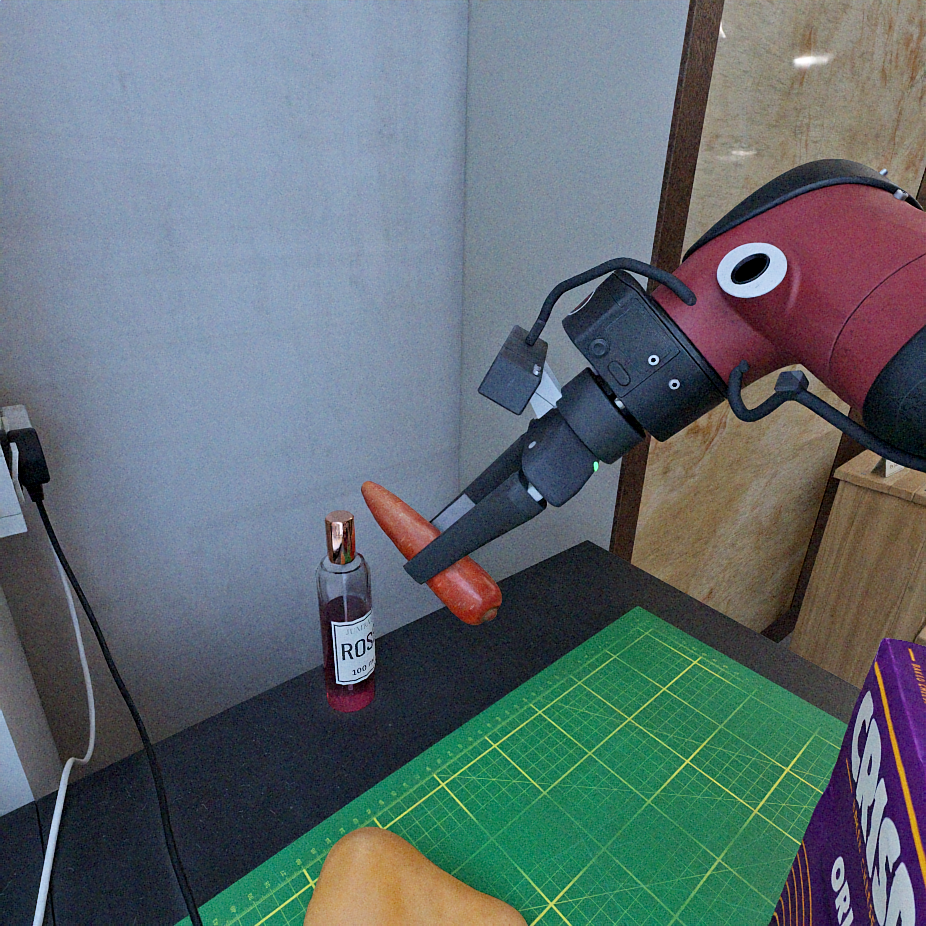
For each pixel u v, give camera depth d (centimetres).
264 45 63.4
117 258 61.4
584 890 35.9
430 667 52.6
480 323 88.3
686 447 81.7
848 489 108.5
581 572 66.6
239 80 63.0
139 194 60.8
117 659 75.5
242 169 65.9
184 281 65.9
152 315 65.1
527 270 78.5
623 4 60.1
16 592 65.9
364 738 45.6
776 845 38.8
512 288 81.4
